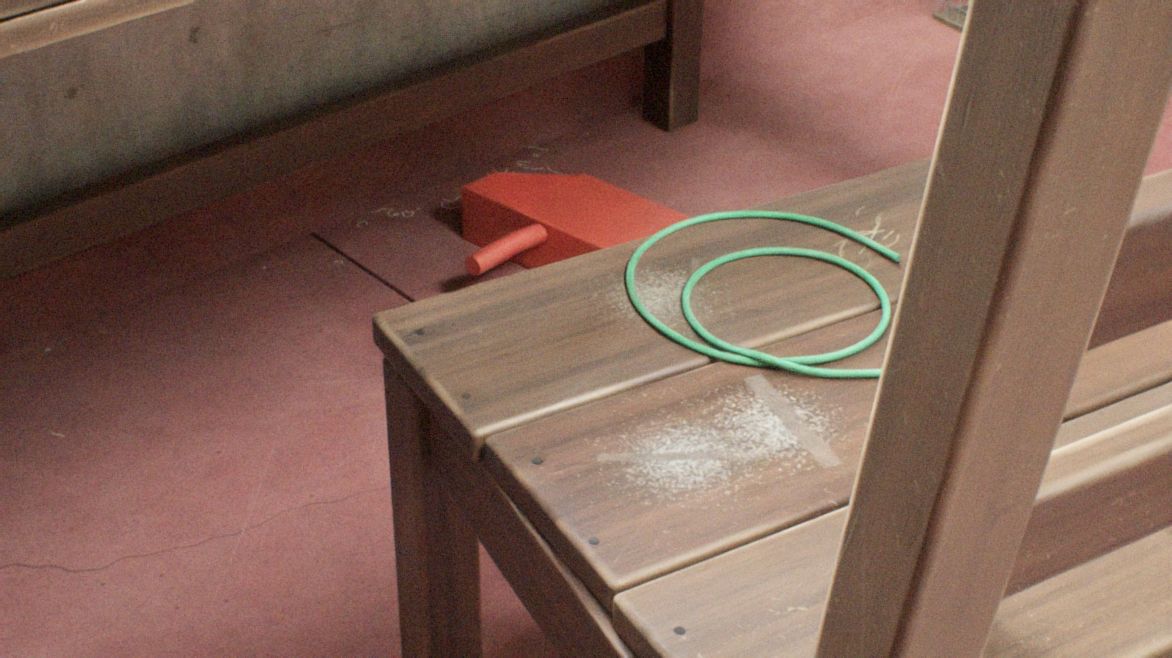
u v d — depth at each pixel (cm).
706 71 220.0
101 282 170.8
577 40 191.7
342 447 154.9
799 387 85.2
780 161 202.0
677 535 75.7
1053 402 45.7
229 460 153.1
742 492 78.3
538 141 204.6
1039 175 39.5
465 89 183.4
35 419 157.8
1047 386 45.1
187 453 153.8
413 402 88.6
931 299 44.1
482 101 185.9
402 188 193.0
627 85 211.0
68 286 168.4
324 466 152.5
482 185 184.5
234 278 178.7
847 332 89.4
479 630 99.4
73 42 157.5
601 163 201.0
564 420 82.7
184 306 174.1
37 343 168.2
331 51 178.1
